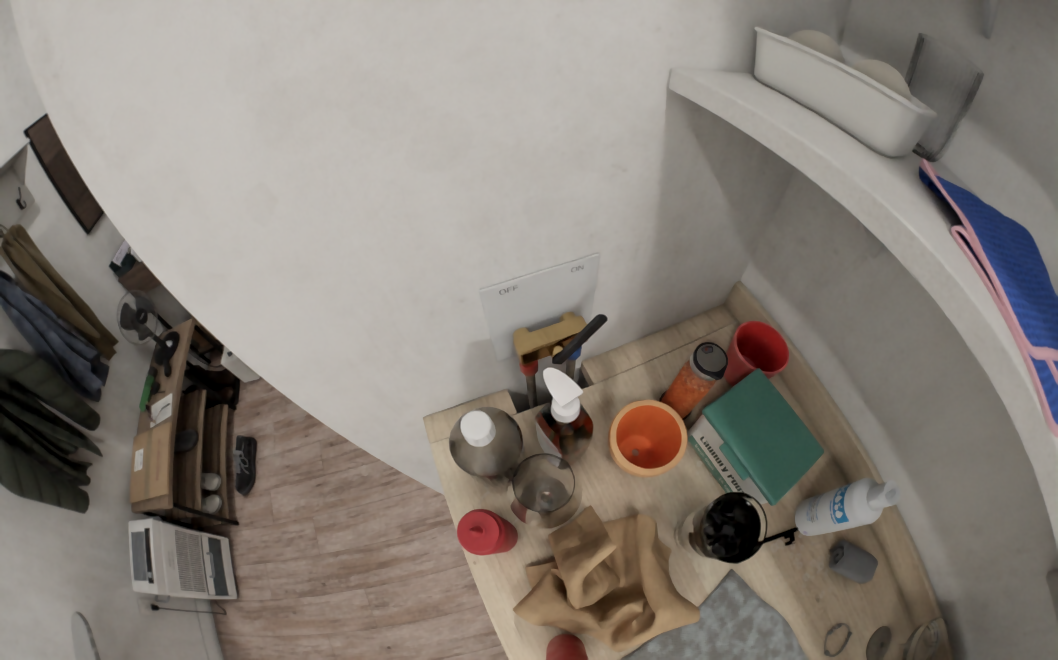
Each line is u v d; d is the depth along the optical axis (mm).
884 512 361
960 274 104
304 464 1344
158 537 656
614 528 457
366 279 320
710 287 623
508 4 182
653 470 422
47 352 430
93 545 398
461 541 312
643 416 497
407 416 557
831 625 299
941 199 152
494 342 477
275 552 1073
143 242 173
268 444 1388
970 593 149
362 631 919
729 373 572
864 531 386
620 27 218
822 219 425
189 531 838
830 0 214
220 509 1084
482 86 226
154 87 108
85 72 60
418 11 166
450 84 216
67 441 420
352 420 503
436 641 927
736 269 612
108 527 519
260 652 752
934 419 288
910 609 254
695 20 224
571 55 228
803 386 535
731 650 315
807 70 198
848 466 446
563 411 386
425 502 1277
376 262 310
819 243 445
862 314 399
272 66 150
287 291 287
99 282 838
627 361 629
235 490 1221
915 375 319
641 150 326
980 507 187
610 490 494
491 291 397
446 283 368
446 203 294
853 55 259
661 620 298
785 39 196
